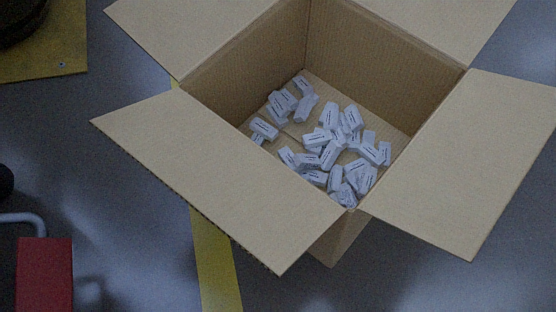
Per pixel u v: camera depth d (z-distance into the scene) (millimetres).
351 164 732
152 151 475
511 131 520
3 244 661
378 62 707
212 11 616
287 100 776
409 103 724
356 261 676
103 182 716
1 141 742
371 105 787
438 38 628
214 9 617
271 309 637
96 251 663
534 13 950
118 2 583
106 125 481
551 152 786
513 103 547
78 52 832
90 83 807
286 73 801
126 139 475
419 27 636
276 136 748
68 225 680
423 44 633
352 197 685
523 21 937
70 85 802
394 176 517
